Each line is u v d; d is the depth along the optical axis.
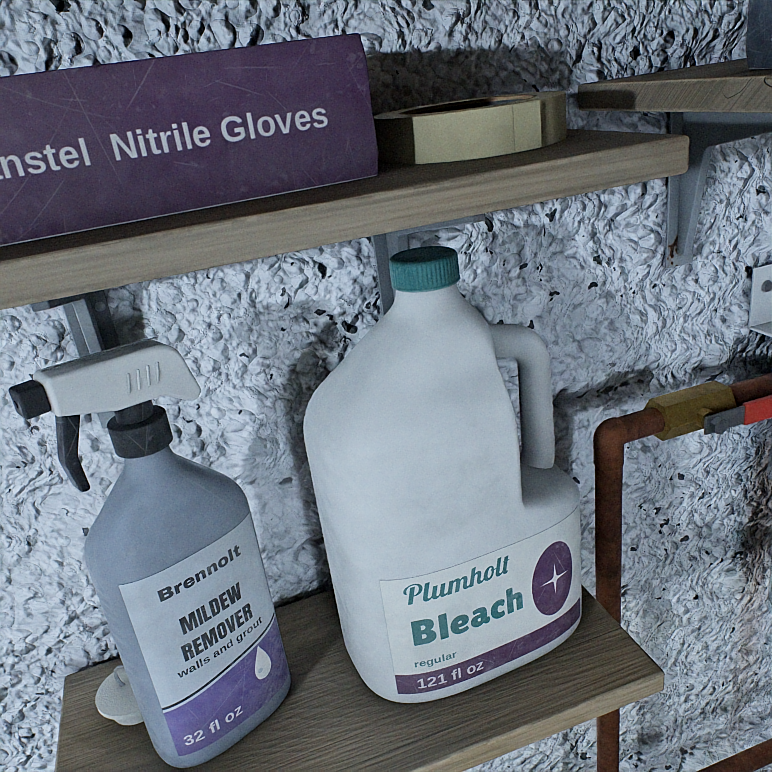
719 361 0.683
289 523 0.600
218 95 0.318
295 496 0.595
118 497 0.418
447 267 0.430
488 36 0.510
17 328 0.477
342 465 0.428
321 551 0.620
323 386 0.472
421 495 0.431
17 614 0.555
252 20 0.458
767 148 0.619
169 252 0.295
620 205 0.593
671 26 0.552
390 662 0.484
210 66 0.313
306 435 0.471
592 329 0.630
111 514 0.416
